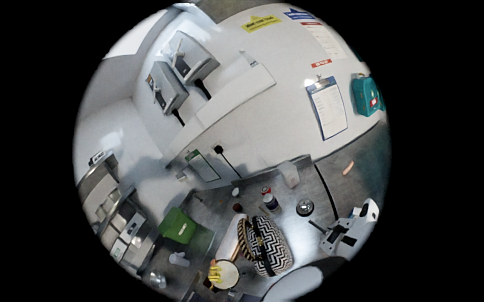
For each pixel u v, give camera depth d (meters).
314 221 0.203
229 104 0.384
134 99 0.662
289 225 0.262
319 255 0.078
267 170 0.576
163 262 0.236
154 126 0.758
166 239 0.495
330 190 0.257
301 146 0.466
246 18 0.136
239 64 0.343
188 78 0.345
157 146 0.915
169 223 0.404
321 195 0.263
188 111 0.566
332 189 0.251
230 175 0.756
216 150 0.618
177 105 0.511
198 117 0.460
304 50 0.184
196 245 0.377
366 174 0.115
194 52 0.257
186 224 0.478
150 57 0.344
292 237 0.210
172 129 0.695
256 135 0.525
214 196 0.796
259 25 0.161
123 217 0.277
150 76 0.360
